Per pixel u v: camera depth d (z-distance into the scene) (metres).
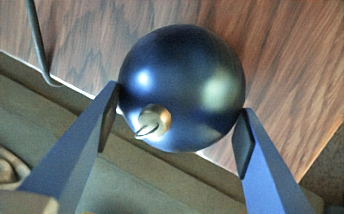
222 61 0.164
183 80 0.157
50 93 0.965
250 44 0.197
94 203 0.859
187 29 0.171
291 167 0.221
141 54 0.167
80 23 0.230
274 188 0.120
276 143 0.217
